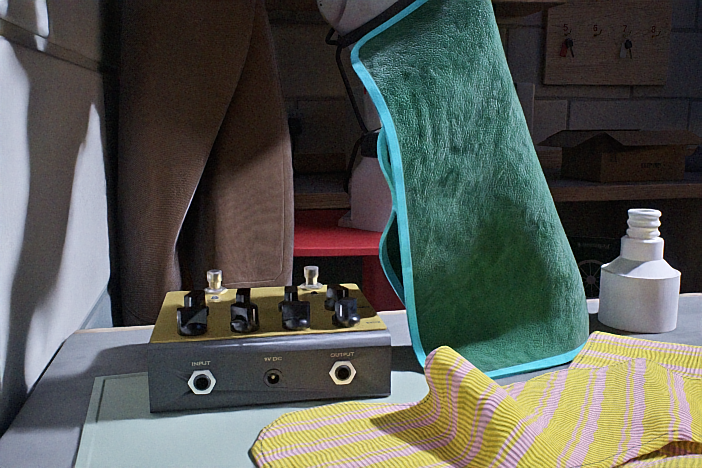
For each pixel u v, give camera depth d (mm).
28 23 423
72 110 543
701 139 1738
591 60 2164
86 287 573
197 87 674
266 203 738
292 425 326
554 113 2194
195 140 677
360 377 363
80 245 555
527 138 406
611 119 2234
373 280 994
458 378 316
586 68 2165
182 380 347
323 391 361
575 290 430
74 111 550
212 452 309
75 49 570
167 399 347
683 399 339
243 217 728
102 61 708
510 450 279
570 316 428
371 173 968
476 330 417
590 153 1790
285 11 1976
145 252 696
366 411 343
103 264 659
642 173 1783
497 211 401
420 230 380
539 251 415
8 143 374
